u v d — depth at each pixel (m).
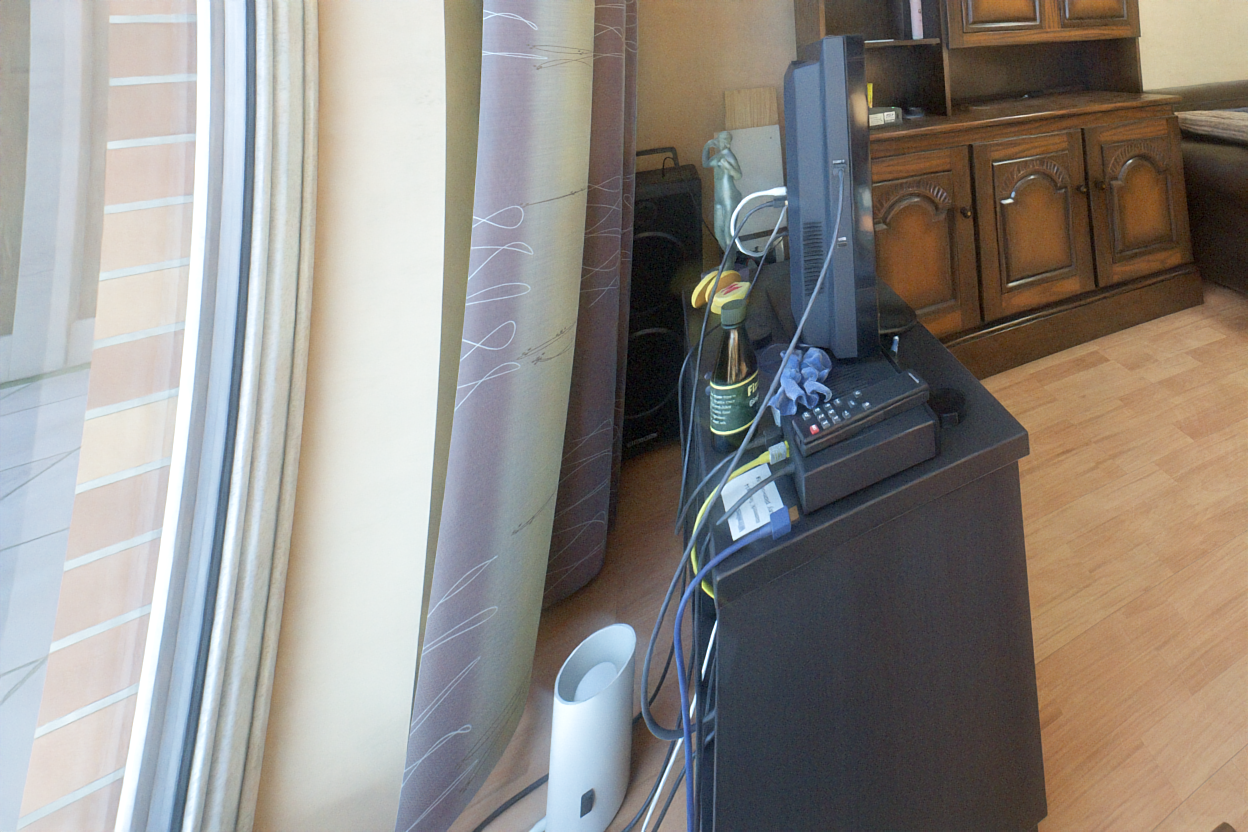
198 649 0.731
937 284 1.590
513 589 0.891
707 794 0.766
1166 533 1.146
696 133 1.805
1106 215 1.876
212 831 0.744
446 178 0.880
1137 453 1.341
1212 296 2.069
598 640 0.884
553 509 0.971
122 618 0.753
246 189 0.758
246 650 0.756
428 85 0.873
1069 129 1.851
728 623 0.603
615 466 1.233
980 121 1.679
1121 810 0.792
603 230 1.146
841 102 0.834
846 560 0.655
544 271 0.919
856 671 0.653
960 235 1.640
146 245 0.766
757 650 0.613
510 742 0.921
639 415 1.417
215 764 0.744
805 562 0.625
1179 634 0.978
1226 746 0.849
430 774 0.810
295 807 0.804
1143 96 2.072
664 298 1.452
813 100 0.844
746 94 1.856
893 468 0.686
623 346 1.247
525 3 0.902
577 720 0.802
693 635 0.869
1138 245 1.918
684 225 1.479
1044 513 1.194
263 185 0.757
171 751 0.724
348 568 0.823
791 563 0.619
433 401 0.859
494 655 0.870
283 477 0.789
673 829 0.808
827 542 0.635
